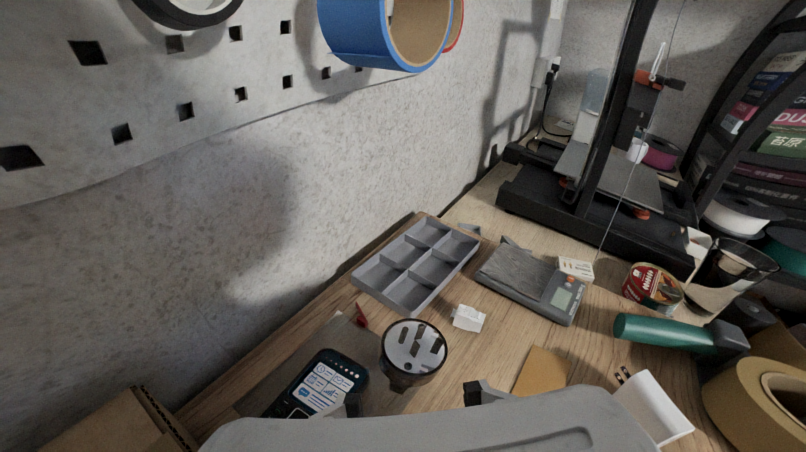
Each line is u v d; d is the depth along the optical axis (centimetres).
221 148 22.7
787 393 26.3
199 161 21.5
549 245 58.6
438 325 35.9
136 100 14.5
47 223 14.4
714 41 86.2
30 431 17.4
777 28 77.3
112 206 16.9
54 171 12.6
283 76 24.8
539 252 56.8
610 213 60.8
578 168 64.9
